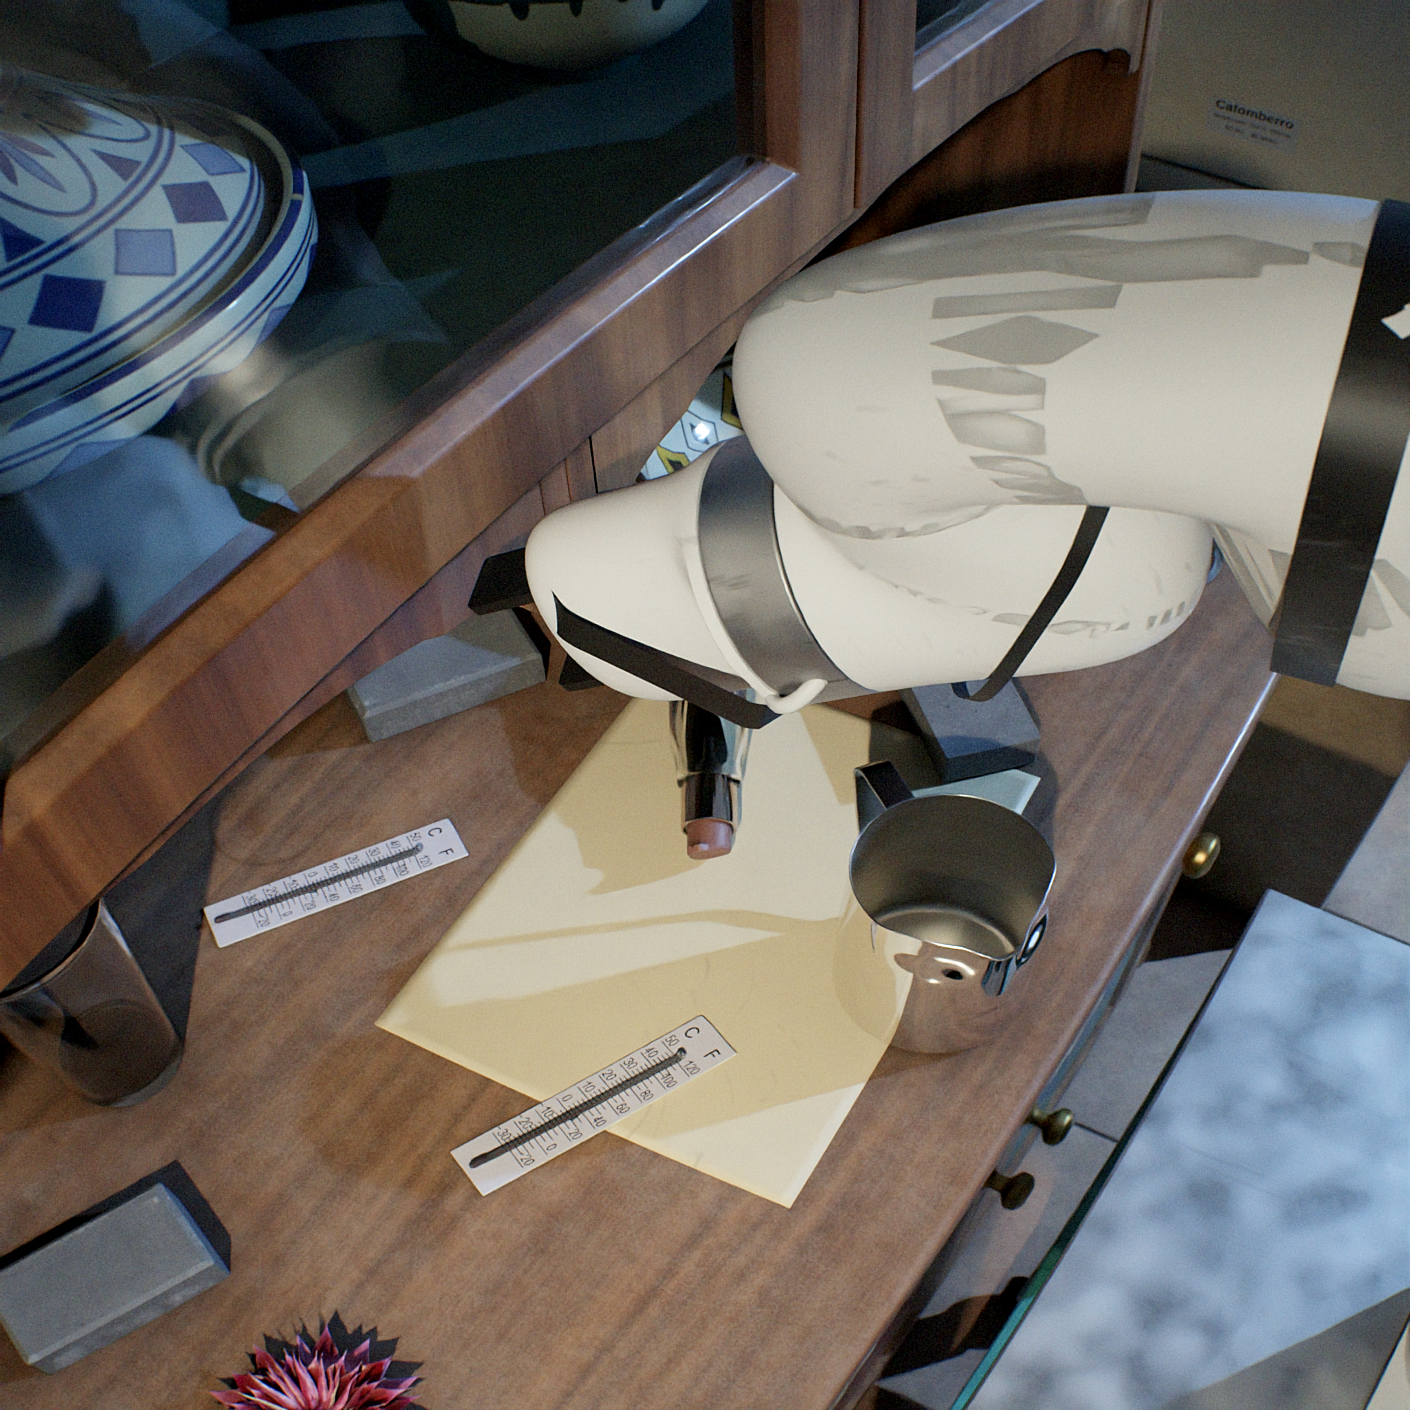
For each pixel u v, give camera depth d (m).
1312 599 0.273
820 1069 0.687
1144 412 0.255
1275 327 0.242
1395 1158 0.658
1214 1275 0.627
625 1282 0.622
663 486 0.378
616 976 0.722
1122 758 0.798
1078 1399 0.593
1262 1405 0.585
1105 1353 0.606
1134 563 0.325
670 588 0.376
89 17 0.527
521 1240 0.636
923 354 0.283
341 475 0.345
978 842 0.685
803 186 0.451
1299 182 1.048
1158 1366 0.601
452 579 0.434
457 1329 0.608
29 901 0.303
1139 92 0.769
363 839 0.777
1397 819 1.803
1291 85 0.988
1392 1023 0.705
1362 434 0.237
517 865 0.765
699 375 0.503
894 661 0.359
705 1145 0.664
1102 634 0.340
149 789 0.323
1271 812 1.562
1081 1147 1.545
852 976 0.667
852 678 0.369
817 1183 0.651
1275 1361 0.598
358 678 0.416
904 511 0.308
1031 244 0.283
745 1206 0.644
